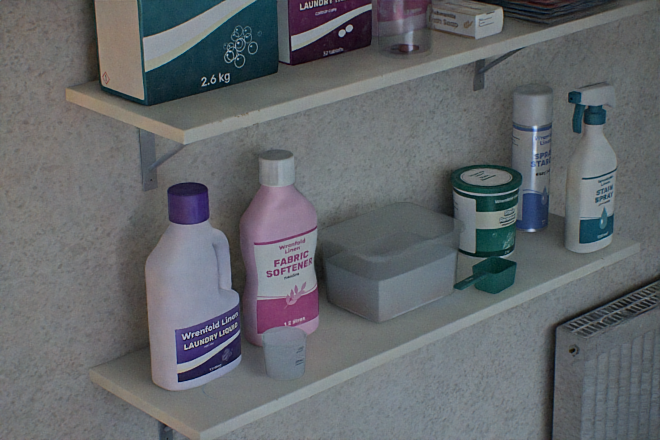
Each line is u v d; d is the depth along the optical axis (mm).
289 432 2420
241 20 1939
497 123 2563
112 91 1926
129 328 2143
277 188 2093
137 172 2079
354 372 2106
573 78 2668
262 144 2219
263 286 2124
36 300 2024
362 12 2093
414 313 2254
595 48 2687
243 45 1952
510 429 2818
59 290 2044
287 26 2017
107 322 2113
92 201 2041
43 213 1994
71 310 2066
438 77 2435
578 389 2778
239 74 1961
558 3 2198
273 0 1967
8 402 2038
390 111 2381
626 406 2875
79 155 2008
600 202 2426
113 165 2049
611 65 2731
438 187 2505
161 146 2095
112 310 2114
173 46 1878
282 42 2034
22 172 1956
